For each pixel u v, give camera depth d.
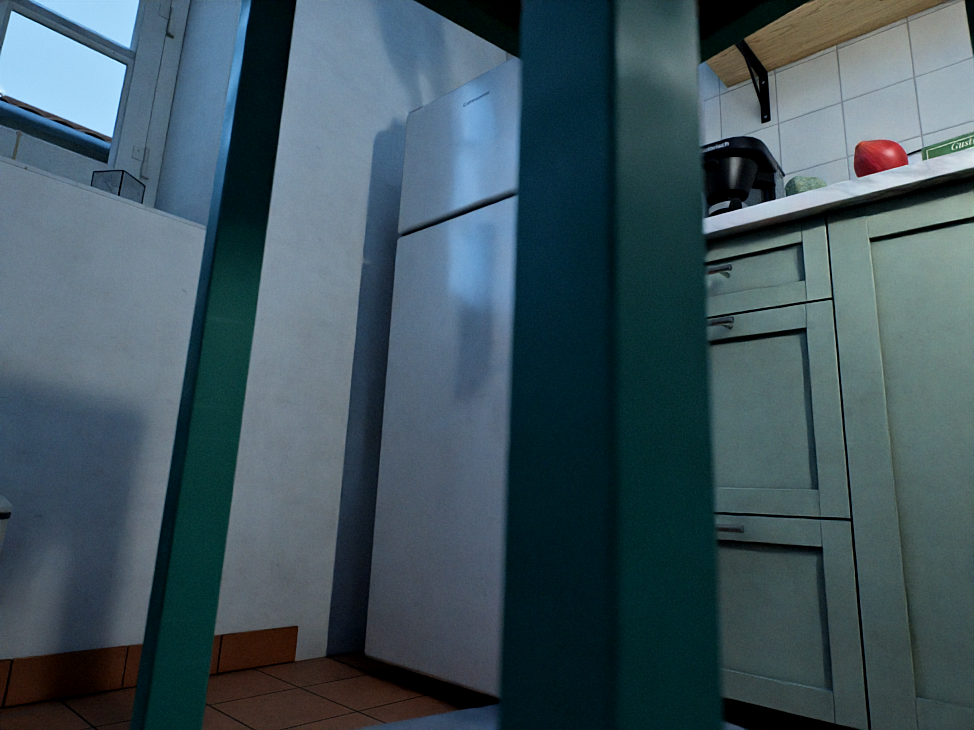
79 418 1.314
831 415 0.984
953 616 0.845
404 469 1.528
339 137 1.897
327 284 1.801
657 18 0.162
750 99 1.805
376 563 1.528
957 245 0.925
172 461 0.438
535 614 0.137
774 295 1.079
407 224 1.714
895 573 0.890
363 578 1.767
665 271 0.147
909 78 1.537
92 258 1.369
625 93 0.149
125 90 1.709
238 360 0.446
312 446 1.702
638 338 0.138
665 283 0.147
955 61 1.478
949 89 1.474
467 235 1.543
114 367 1.374
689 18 0.171
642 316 0.140
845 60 1.648
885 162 0.993
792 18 1.582
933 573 0.868
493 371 1.397
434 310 1.570
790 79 1.737
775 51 1.697
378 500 1.569
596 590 0.125
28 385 1.257
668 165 0.155
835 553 0.944
